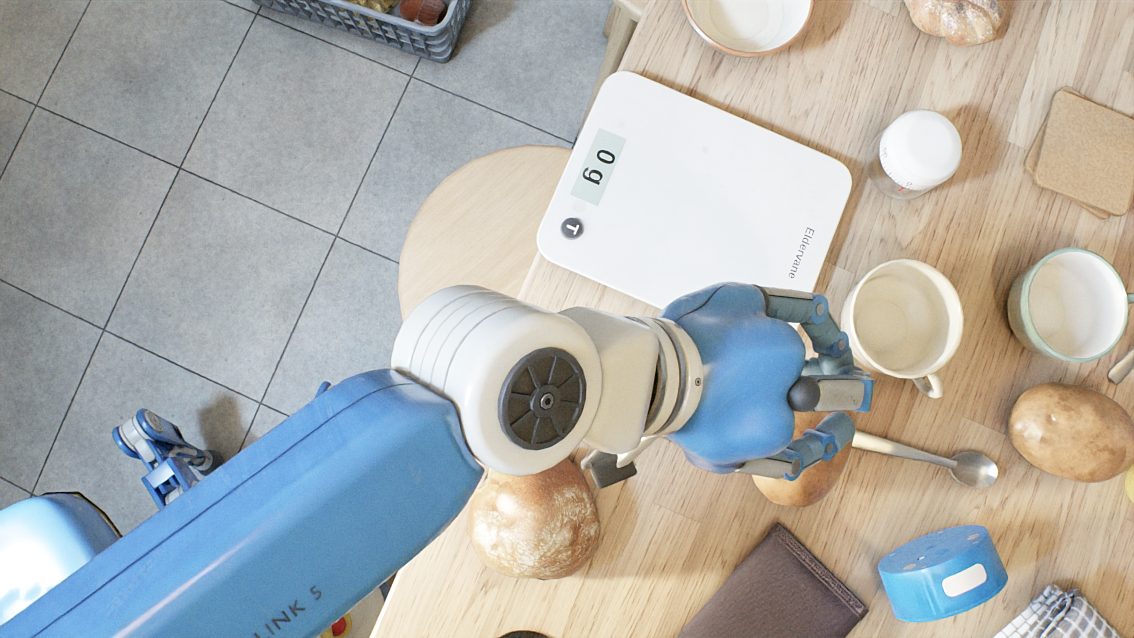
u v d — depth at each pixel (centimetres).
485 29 171.6
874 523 72.0
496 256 101.7
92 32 170.8
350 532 33.8
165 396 162.6
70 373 162.9
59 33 170.8
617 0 106.3
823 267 74.5
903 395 73.3
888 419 73.1
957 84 76.6
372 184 167.8
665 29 76.8
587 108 154.9
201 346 163.8
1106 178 74.5
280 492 32.8
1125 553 71.9
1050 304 73.6
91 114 168.8
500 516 66.8
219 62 170.3
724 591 70.0
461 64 170.7
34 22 171.0
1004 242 74.9
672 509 72.0
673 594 71.2
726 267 72.6
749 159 73.6
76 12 171.3
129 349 163.6
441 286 101.2
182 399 162.6
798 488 66.1
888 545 71.8
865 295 72.8
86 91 169.4
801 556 70.2
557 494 66.6
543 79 170.5
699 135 73.8
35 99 169.1
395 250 166.3
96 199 166.9
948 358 67.4
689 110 74.1
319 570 33.3
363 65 170.5
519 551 65.8
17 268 165.1
